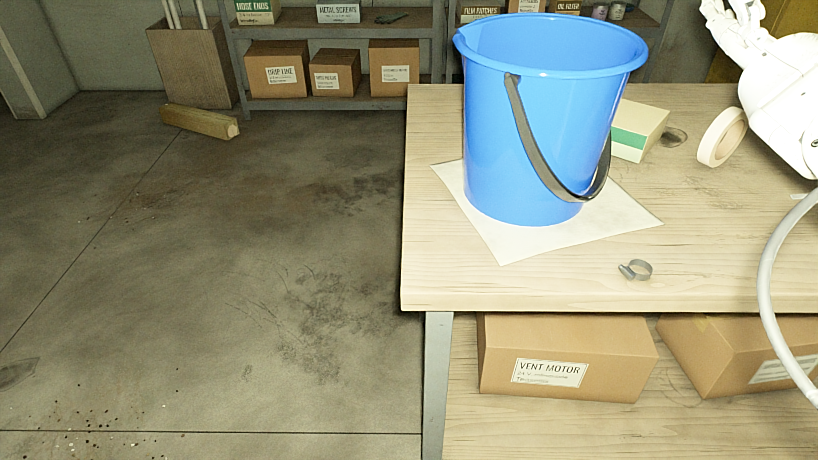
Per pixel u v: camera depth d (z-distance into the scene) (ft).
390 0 9.793
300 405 4.845
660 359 4.395
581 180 2.432
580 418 3.950
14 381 5.081
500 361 3.825
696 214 2.646
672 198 2.766
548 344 3.732
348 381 5.058
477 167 2.515
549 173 2.127
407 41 9.440
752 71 1.459
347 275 6.299
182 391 4.977
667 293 2.189
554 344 3.731
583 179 2.439
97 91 11.051
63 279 6.271
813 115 1.233
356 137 9.251
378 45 9.268
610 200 2.746
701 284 2.229
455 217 2.638
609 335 3.796
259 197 7.700
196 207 7.498
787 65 1.366
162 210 7.441
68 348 5.410
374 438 4.572
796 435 3.827
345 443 4.536
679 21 9.983
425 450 3.386
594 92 2.069
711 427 3.883
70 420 4.733
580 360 3.735
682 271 2.297
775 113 1.304
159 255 6.627
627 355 3.653
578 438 3.818
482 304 2.242
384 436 4.587
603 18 8.912
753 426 3.888
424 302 2.238
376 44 9.314
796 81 1.353
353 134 9.347
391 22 8.991
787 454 3.709
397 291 6.069
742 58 1.552
